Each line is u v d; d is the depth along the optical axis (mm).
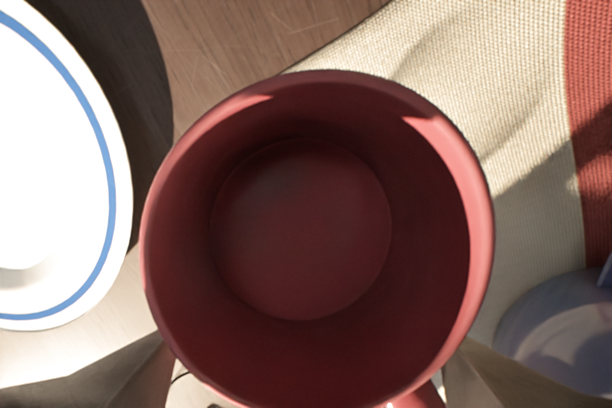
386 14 190
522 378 83
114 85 252
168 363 132
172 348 114
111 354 120
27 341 423
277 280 189
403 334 122
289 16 203
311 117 120
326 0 195
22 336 421
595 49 178
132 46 235
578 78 184
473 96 199
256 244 185
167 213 114
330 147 163
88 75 236
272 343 162
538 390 78
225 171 163
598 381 176
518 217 225
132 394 106
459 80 197
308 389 126
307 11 200
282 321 192
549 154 203
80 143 268
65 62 235
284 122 126
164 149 270
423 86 203
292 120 124
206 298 157
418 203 125
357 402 110
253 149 162
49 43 231
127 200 281
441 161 91
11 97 270
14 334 423
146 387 115
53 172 298
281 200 175
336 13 197
